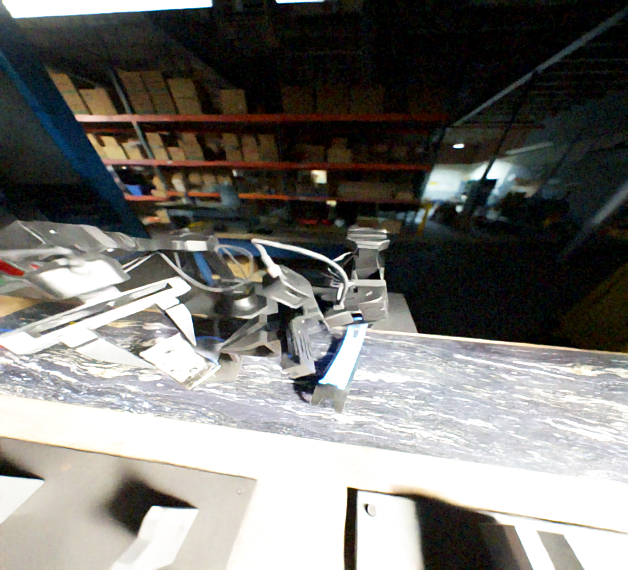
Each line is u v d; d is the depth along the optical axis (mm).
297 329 237
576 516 210
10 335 173
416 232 5344
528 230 6065
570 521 207
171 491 216
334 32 3872
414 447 261
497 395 330
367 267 282
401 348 422
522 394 333
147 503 207
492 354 413
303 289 199
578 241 3052
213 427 278
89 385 328
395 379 353
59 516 198
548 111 7284
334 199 4751
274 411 298
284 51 4475
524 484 232
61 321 206
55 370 352
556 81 5355
